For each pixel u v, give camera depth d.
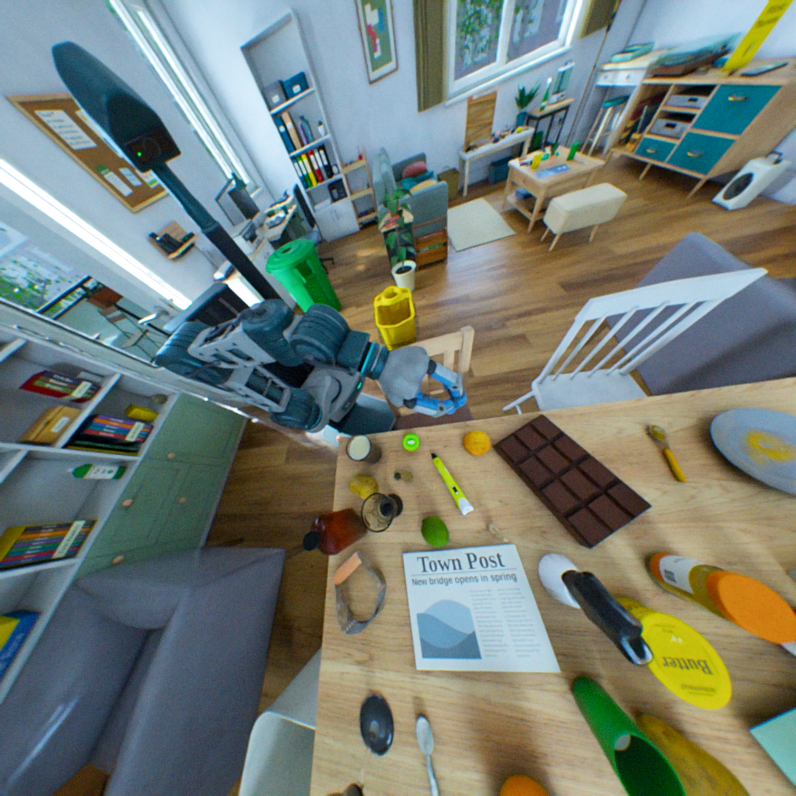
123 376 1.125
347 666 0.389
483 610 0.372
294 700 0.590
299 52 2.145
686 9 1.764
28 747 0.540
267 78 2.271
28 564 0.813
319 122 2.474
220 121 2.410
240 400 1.831
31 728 0.550
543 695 0.313
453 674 0.348
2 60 1.012
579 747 0.283
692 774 0.223
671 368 0.775
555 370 1.313
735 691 0.272
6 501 0.853
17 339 0.819
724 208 1.593
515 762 0.291
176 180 0.356
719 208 1.607
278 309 0.237
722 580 0.260
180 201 0.374
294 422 0.536
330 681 0.385
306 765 0.620
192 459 1.346
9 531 0.800
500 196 2.734
